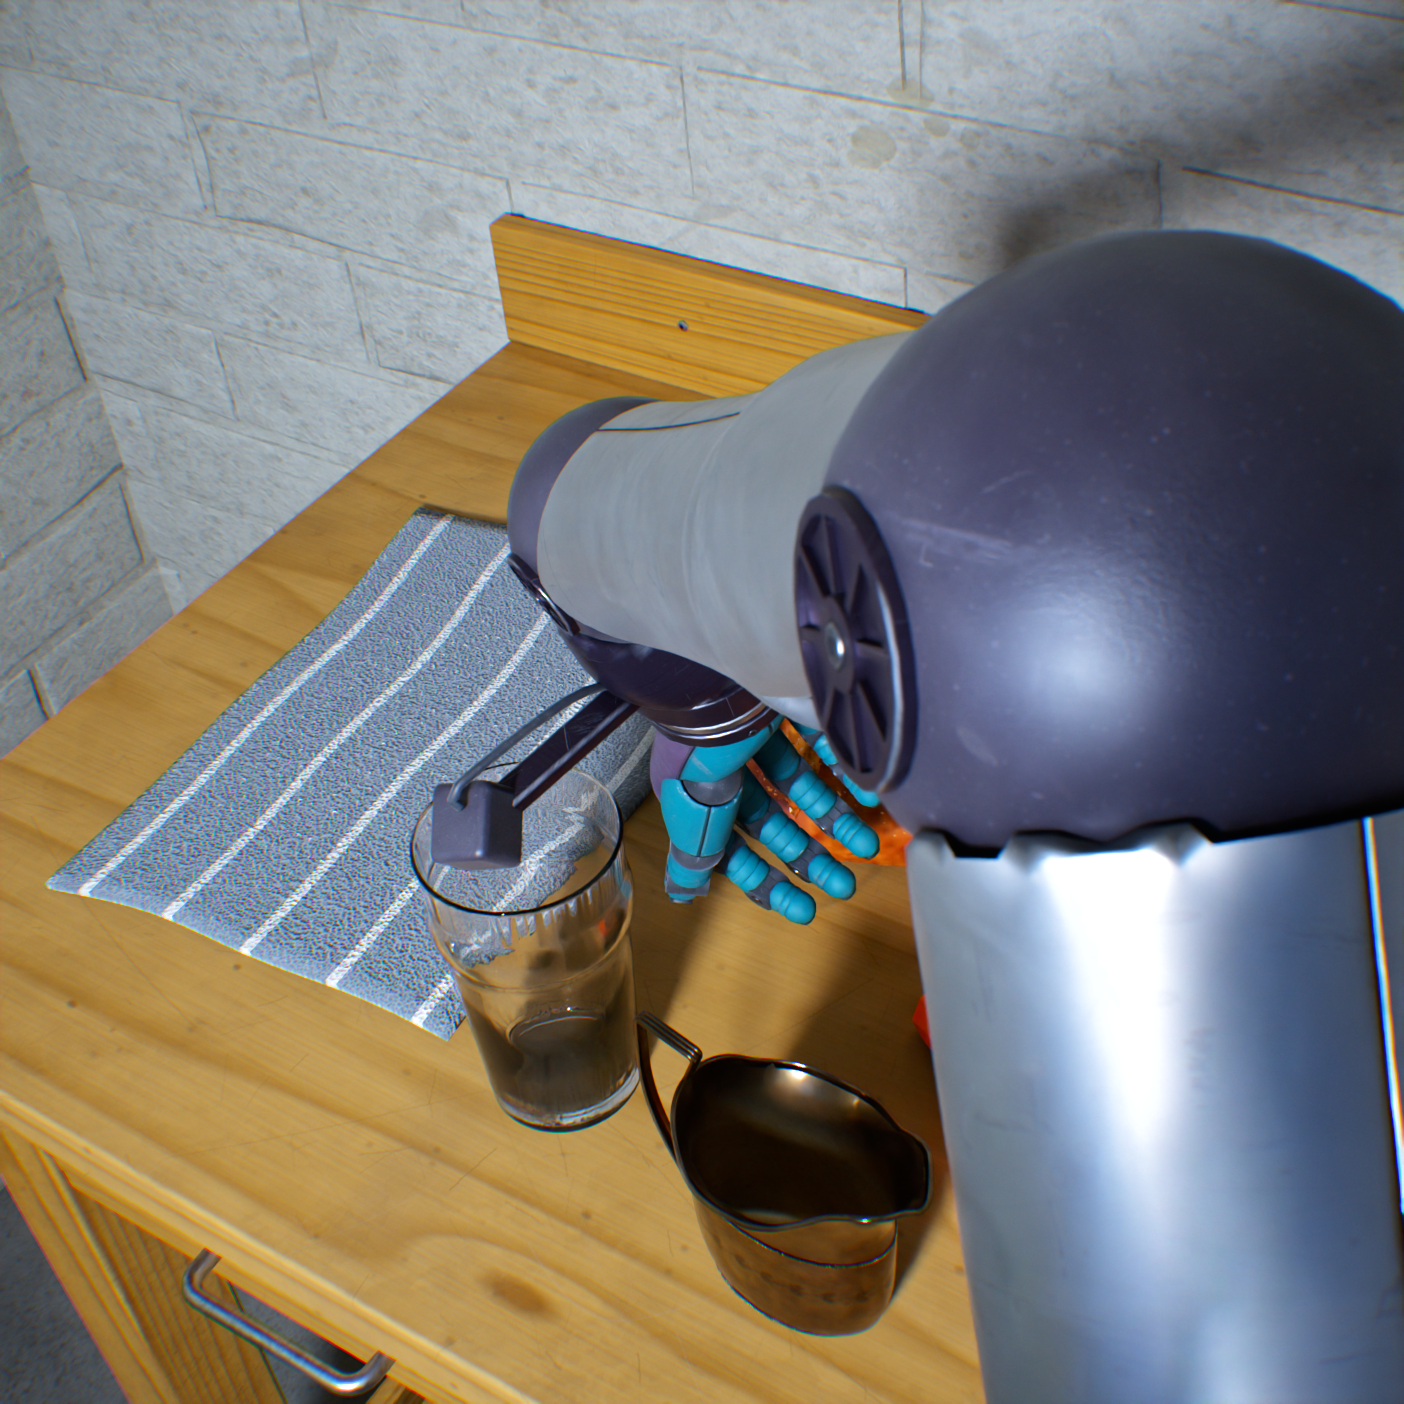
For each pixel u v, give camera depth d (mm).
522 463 604
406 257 1386
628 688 638
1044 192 1069
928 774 255
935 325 264
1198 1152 245
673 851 762
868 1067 869
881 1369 761
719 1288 793
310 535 1202
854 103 1100
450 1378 794
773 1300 761
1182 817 240
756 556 328
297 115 1363
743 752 698
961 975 261
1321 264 256
